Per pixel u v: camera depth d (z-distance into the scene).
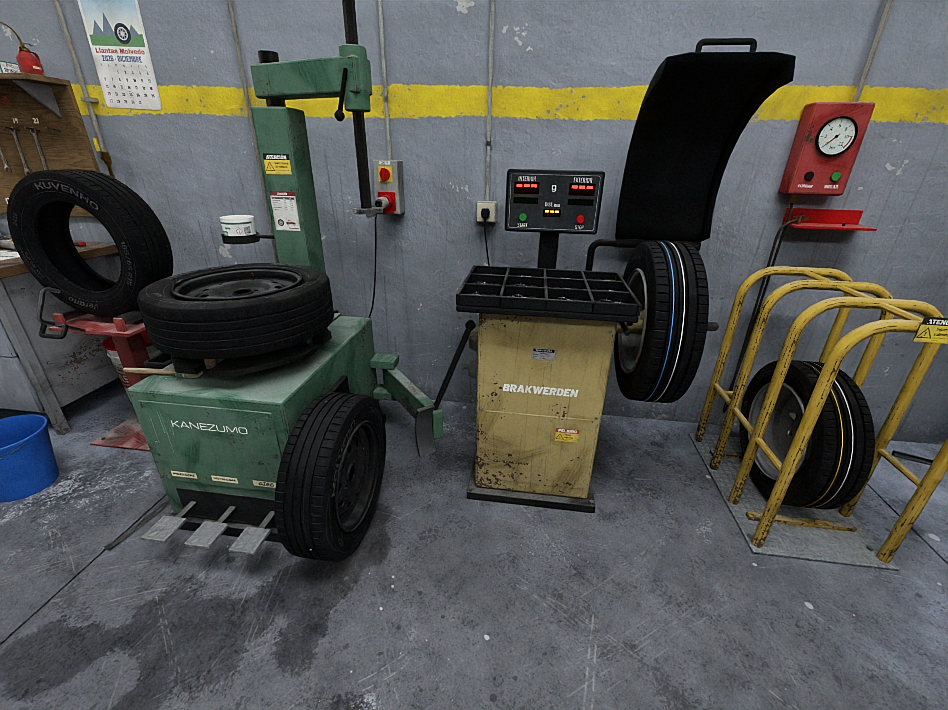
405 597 1.400
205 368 1.403
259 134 1.632
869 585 1.471
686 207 1.828
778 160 1.792
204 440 1.435
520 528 1.669
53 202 1.867
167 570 1.473
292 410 1.395
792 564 1.542
